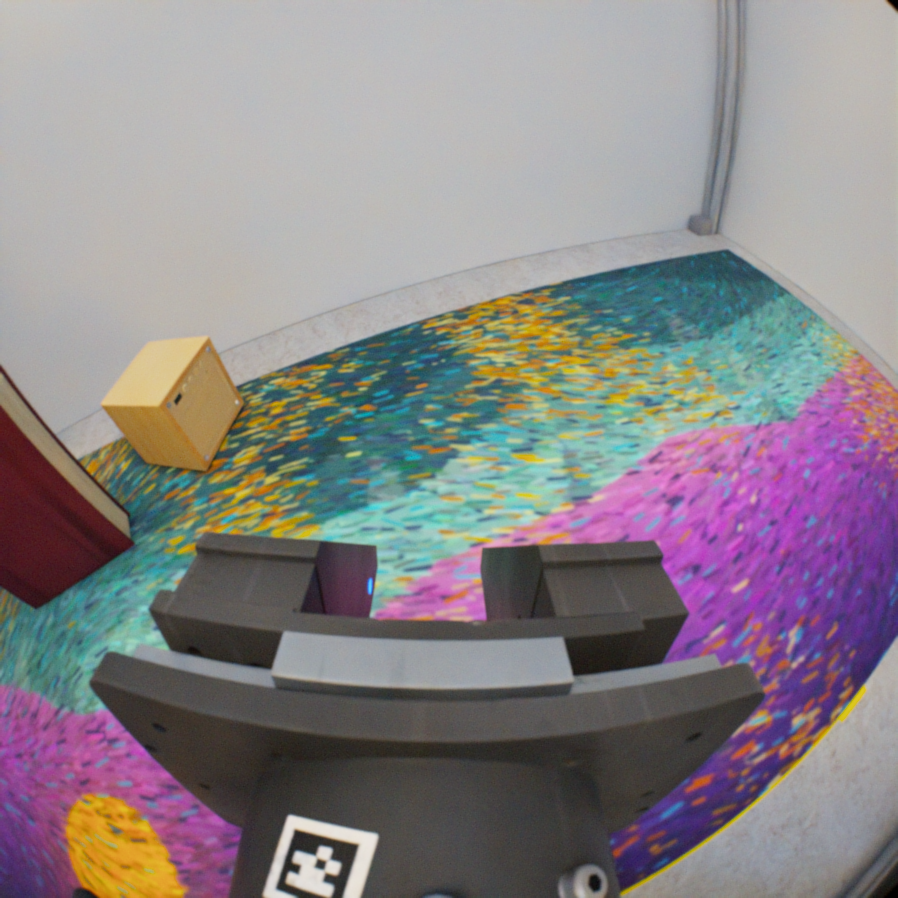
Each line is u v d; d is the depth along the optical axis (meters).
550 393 0.360
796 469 0.280
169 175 0.299
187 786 0.060
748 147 0.417
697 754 0.052
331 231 0.412
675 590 0.069
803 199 0.377
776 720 0.172
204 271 0.385
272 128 0.310
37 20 0.100
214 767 0.052
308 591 0.071
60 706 0.209
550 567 0.076
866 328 0.363
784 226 0.433
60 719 0.202
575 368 0.376
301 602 0.067
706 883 0.117
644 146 0.441
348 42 0.269
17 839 0.112
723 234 0.554
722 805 0.149
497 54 0.315
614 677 0.056
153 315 0.391
